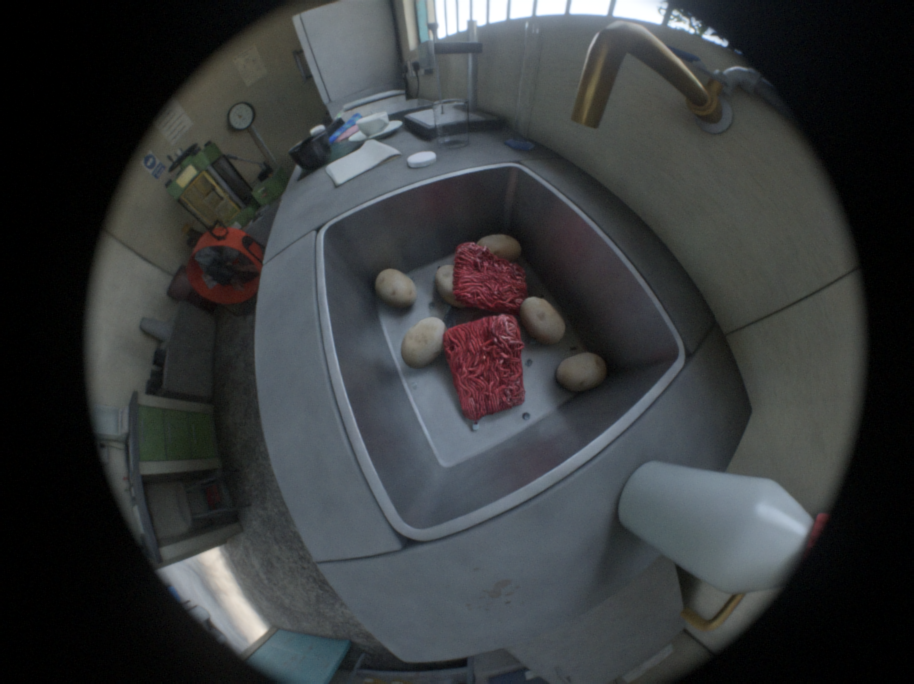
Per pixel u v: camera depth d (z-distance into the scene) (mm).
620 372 277
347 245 270
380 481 130
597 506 120
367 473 131
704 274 176
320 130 394
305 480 123
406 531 116
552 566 103
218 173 439
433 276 406
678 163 127
